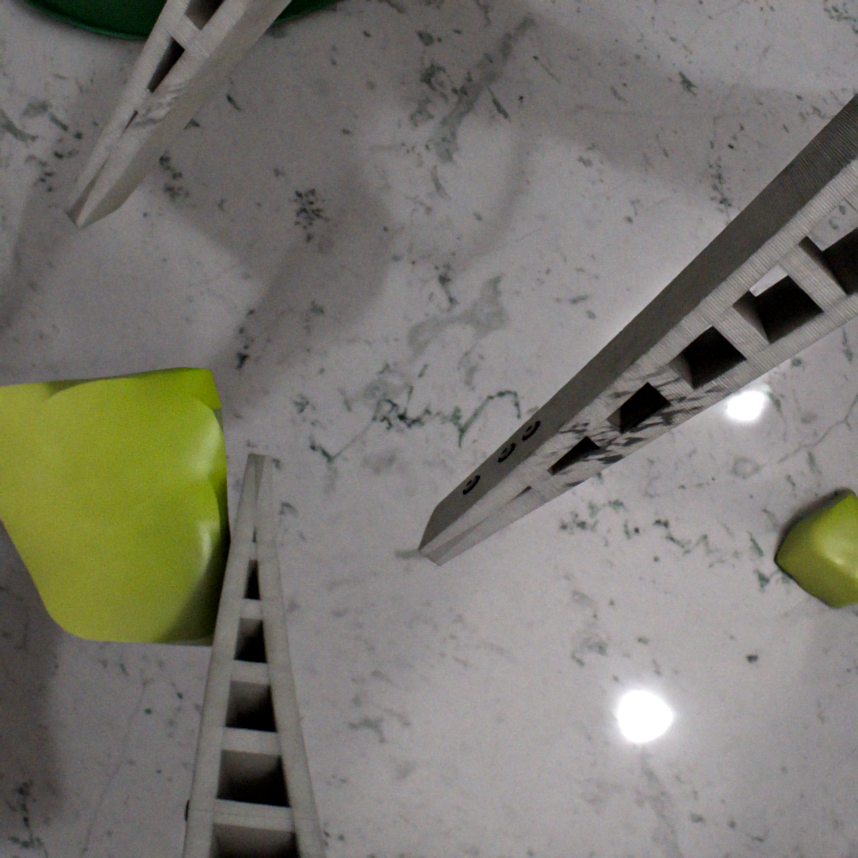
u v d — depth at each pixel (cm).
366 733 34.2
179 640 14.1
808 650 38.8
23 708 31.4
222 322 39.8
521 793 34.3
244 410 38.5
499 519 14.2
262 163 42.9
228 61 14.2
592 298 43.5
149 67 13.3
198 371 15.7
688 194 46.6
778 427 42.7
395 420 39.6
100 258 39.7
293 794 10.4
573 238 44.5
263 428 38.4
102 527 14.3
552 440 13.8
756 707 37.4
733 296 13.1
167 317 39.3
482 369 41.2
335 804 32.7
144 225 40.7
